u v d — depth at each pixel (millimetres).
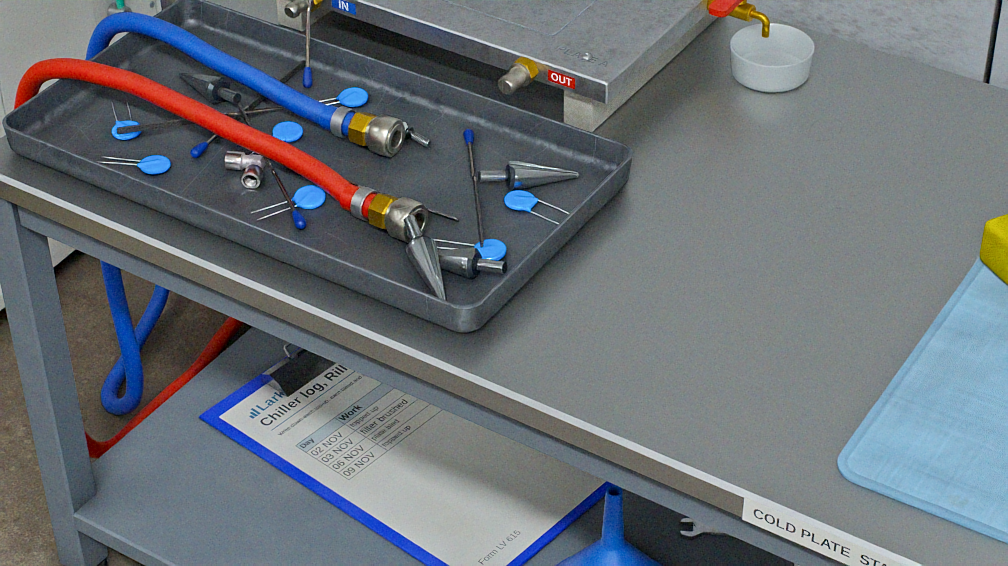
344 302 1277
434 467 1635
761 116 1439
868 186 1370
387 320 1262
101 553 1655
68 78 1433
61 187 1379
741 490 1140
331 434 1668
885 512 1124
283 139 1407
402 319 1263
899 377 1210
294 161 1350
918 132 1421
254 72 1424
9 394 1846
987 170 1384
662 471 1166
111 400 1795
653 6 1457
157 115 1441
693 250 1316
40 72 1440
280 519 1595
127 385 1728
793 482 1143
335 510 1603
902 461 1153
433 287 1268
